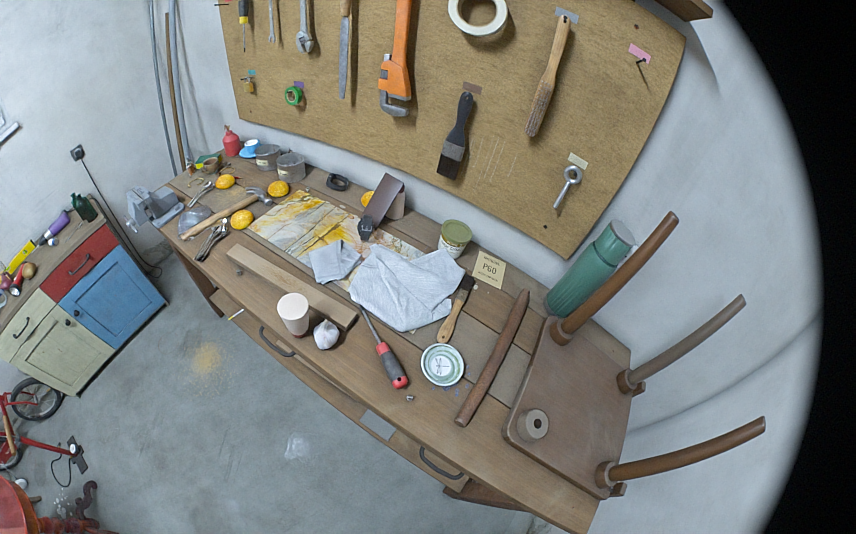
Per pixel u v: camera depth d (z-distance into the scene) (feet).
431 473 3.210
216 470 3.792
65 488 3.089
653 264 1.341
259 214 2.818
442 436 1.644
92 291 3.718
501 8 0.884
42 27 1.196
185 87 3.677
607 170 1.219
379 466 3.896
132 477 3.533
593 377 1.693
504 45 1.139
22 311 2.576
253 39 2.179
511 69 1.236
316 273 2.309
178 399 4.422
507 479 1.439
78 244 3.121
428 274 2.238
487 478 1.461
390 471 3.846
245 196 3.006
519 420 1.560
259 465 3.886
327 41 1.841
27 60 1.379
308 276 2.360
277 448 4.051
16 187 2.437
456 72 1.494
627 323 1.796
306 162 3.383
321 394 3.858
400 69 1.590
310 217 2.758
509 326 1.970
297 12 1.713
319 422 4.298
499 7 0.886
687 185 0.814
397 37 1.423
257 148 3.236
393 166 2.490
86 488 2.990
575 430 1.486
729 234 0.623
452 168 1.980
